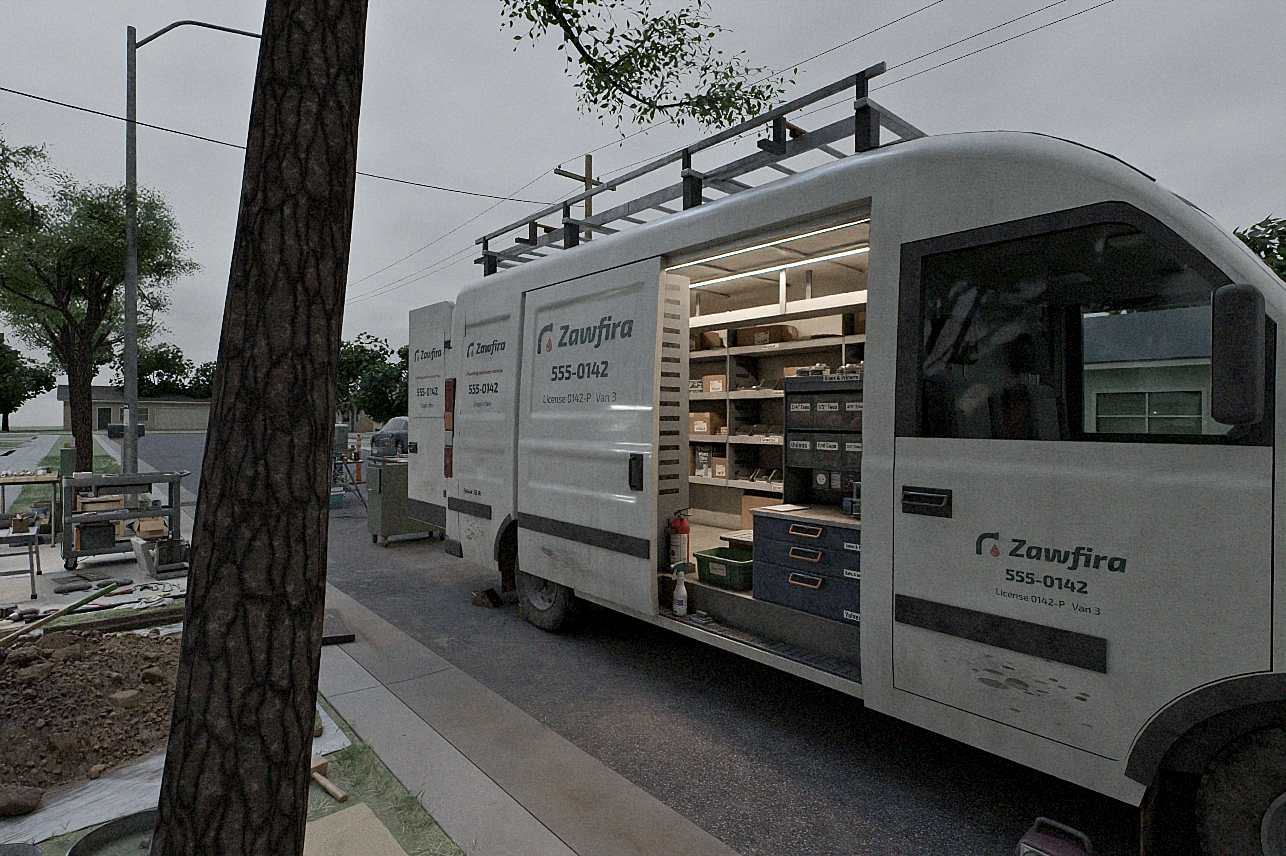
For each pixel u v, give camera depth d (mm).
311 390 993
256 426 944
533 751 2803
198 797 867
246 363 965
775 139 3075
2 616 4551
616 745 2853
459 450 5099
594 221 4390
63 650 3212
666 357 3750
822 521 2851
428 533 7866
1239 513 1686
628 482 3468
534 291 4370
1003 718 2118
